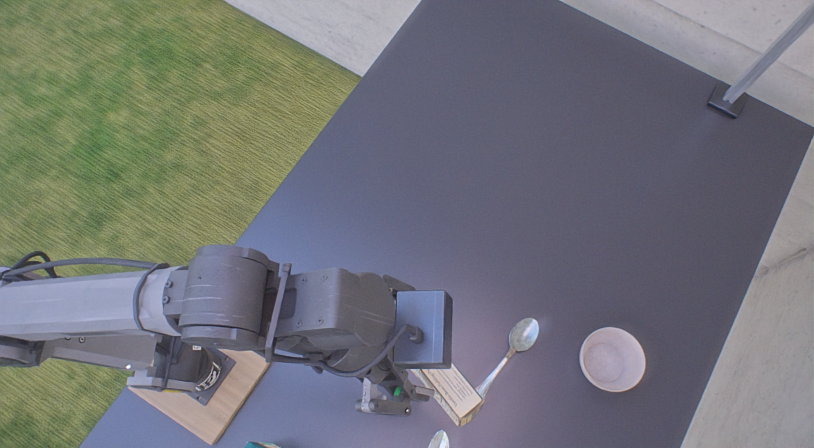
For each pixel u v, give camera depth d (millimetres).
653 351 1012
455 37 1215
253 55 2149
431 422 961
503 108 1162
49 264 538
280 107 2081
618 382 978
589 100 1175
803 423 1222
